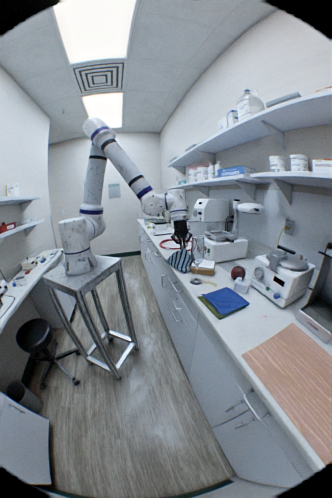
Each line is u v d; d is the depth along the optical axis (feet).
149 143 9.107
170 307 3.733
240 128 2.022
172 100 4.887
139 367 3.440
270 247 2.671
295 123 1.221
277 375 0.741
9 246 3.067
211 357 1.700
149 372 3.293
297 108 0.856
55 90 2.539
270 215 2.552
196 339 2.197
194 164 5.312
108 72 2.500
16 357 2.190
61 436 1.068
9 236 3.079
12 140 2.387
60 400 2.025
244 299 1.782
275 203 2.368
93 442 1.204
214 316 1.575
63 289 2.104
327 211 1.346
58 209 8.990
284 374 0.722
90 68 2.068
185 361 2.908
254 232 3.083
